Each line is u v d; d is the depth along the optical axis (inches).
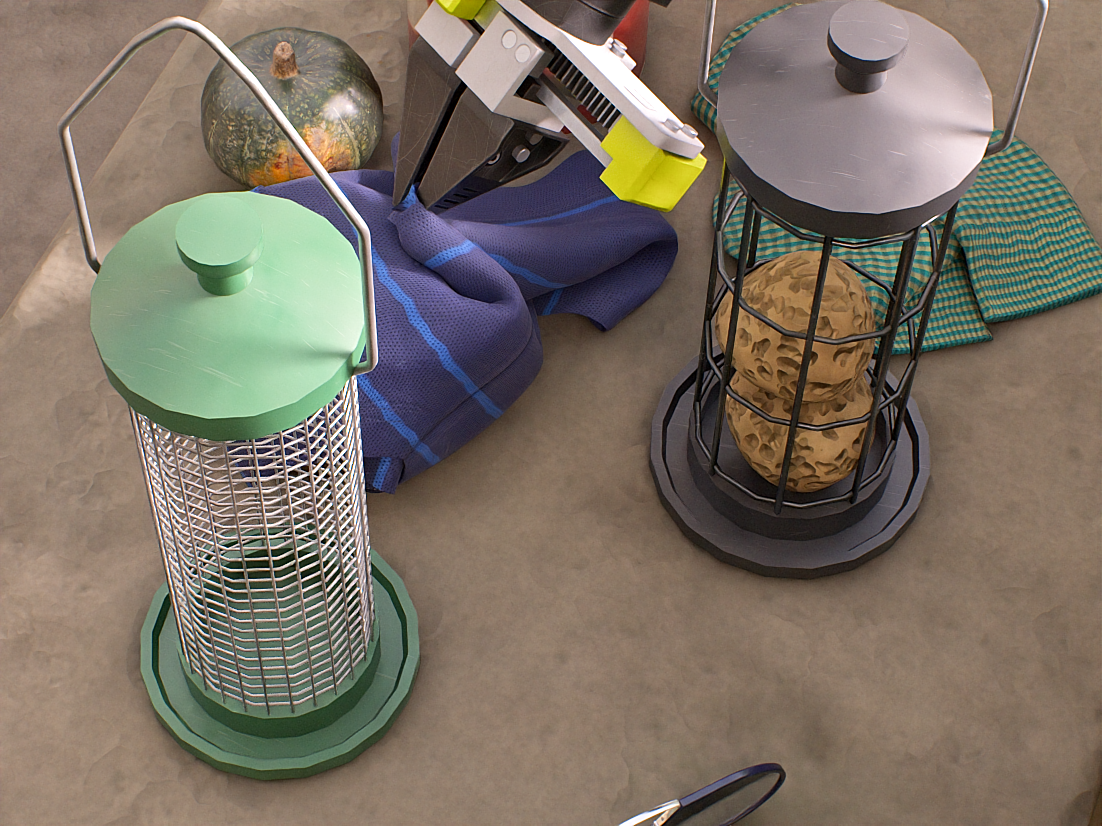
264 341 27.92
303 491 34.54
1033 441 38.21
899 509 37.13
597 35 34.04
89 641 36.06
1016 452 38.10
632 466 37.82
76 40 82.25
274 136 38.74
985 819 34.86
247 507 37.30
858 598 36.69
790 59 30.73
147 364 27.95
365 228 26.31
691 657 36.12
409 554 36.93
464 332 35.38
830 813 34.86
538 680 35.87
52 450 37.76
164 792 34.83
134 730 35.32
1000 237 39.60
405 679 35.31
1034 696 35.90
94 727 35.33
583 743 35.36
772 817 34.81
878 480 36.67
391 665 35.60
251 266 27.52
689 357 38.90
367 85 39.62
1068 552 37.18
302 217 29.15
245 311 27.96
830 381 34.25
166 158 40.78
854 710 35.72
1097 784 35.43
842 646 36.26
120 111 80.69
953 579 36.89
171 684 35.37
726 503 36.70
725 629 36.37
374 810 34.75
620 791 34.98
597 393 38.51
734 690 35.85
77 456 37.72
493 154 34.51
